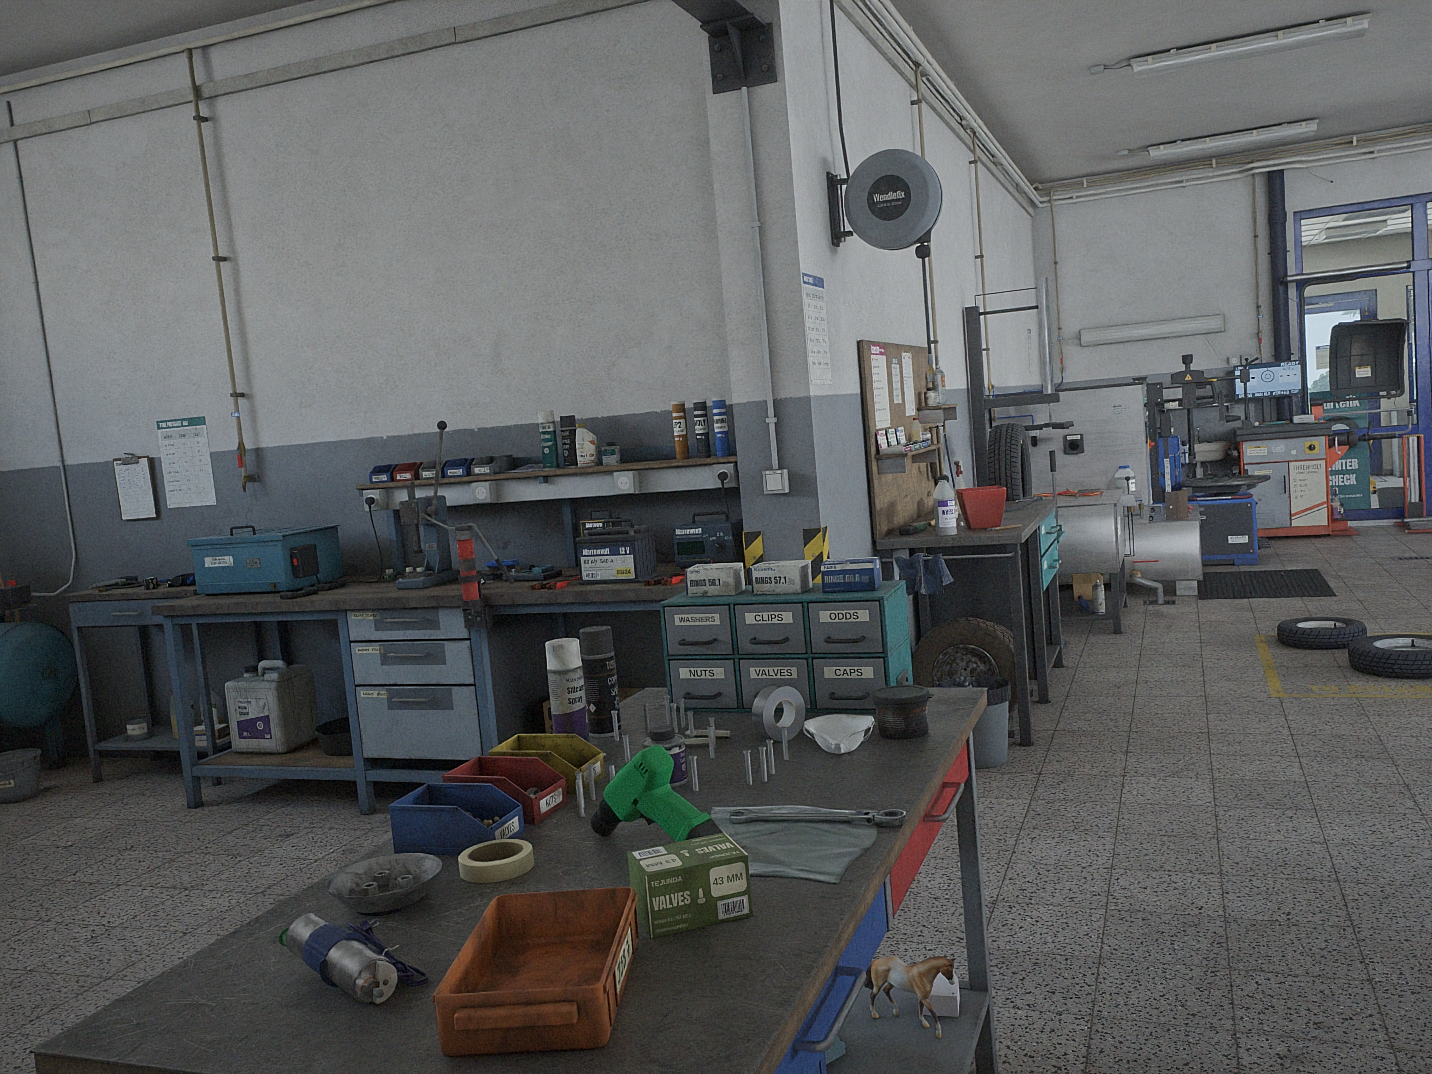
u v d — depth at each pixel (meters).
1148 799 4.187
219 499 5.725
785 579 2.472
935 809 2.134
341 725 5.281
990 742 4.663
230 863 4.379
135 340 5.790
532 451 5.094
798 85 4.366
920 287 6.298
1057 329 11.531
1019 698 4.921
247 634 5.762
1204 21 6.702
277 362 5.511
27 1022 3.267
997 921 3.325
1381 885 3.359
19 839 4.920
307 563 5.036
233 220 5.502
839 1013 1.404
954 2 5.968
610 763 2.186
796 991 1.268
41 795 5.566
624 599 4.234
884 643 2.348
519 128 4.937
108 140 5.701
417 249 5.177
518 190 4.972
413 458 5.311
